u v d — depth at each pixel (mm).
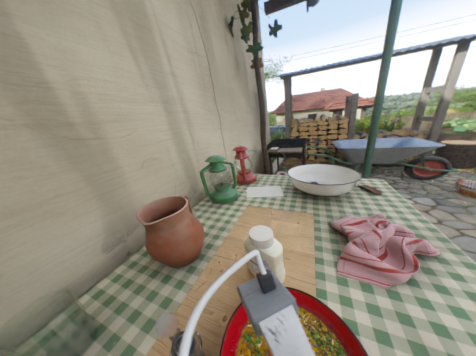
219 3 859
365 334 222
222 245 409
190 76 660
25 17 277
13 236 269
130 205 446
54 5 308
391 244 328
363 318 239
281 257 270
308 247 375
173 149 583
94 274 373
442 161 1726
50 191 307
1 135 257
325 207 526
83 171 352
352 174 603
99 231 380
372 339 216
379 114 890
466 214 1253
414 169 1874
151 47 497
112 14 398
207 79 769
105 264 393
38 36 291
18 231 274
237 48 1077
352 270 309
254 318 110
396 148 1620
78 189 345
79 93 344
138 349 231
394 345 209
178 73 600
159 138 528
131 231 449
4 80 259
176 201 385
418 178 1879
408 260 296
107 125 392
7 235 264
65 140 325
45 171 301
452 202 1418
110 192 400
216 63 840
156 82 515
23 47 276
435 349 202
